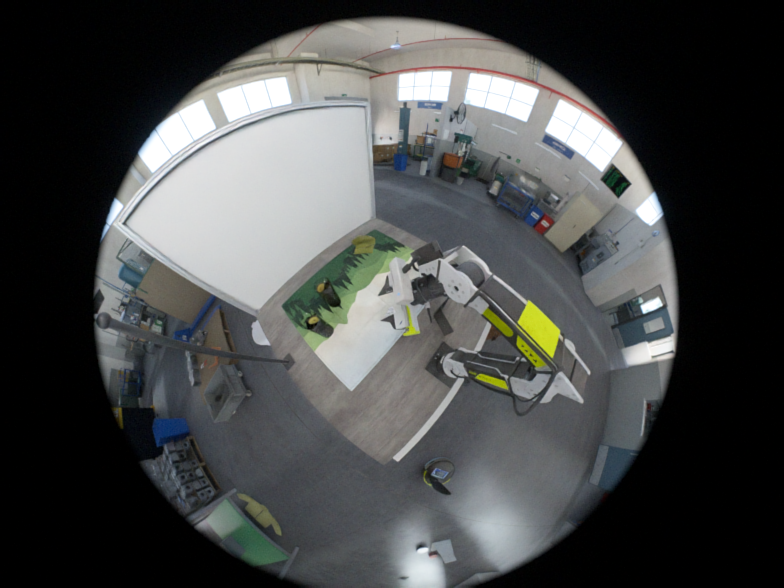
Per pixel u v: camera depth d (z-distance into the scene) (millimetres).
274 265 552
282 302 620
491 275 179
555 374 86
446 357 445
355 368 506
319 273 688
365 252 724
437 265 207
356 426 413
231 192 210
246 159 174
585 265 1801
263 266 502
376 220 882
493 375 221
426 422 421
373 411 440
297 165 322
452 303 621
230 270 367
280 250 533
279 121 144
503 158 2945
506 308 152
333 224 689
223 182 167
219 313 1289
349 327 573
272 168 264
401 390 474
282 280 645
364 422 421
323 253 751
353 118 277
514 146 2192
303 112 162
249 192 262
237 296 451
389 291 375
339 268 699
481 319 588
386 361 520
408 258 727
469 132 2503
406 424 418
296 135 223
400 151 3404
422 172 3370
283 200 389
